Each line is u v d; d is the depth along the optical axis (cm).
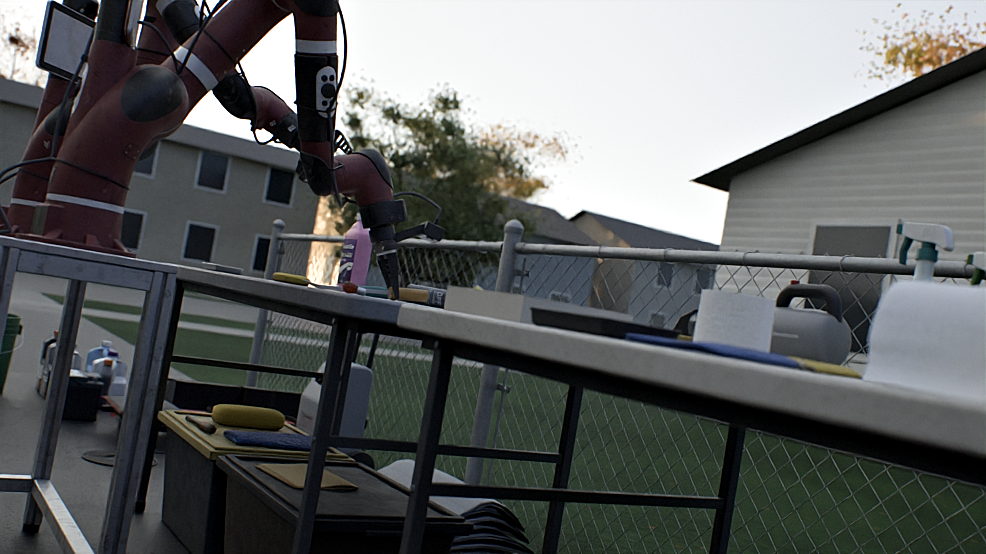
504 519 290.8
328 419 175.0
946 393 82.2
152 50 239.5
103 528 170.4
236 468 212.7
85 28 227.5
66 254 162.1
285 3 198.9
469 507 277.2
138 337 172.2
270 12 205.4
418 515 144.3
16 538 233.1
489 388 331.5
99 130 170.9
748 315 138.4
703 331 141.3
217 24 199.7
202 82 198.6
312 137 200.7
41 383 455.2
